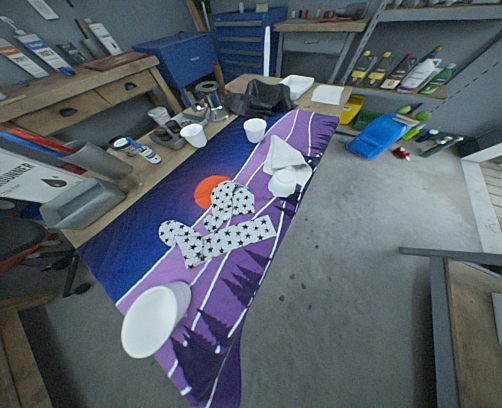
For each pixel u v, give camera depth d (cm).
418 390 57.3
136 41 111.6
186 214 28.5
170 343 17.8
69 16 83.0
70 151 27.0
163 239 25.4
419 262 82.2
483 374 45.1
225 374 18.3
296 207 28.0
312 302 75.4
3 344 59.1
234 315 18.9
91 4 87.2
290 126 43.4
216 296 20.4
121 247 25.6
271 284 81.2
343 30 88.5
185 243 22.3
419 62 93.5
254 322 72.5
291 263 86.6
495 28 79.2
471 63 90.6
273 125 44.4
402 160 127.2
